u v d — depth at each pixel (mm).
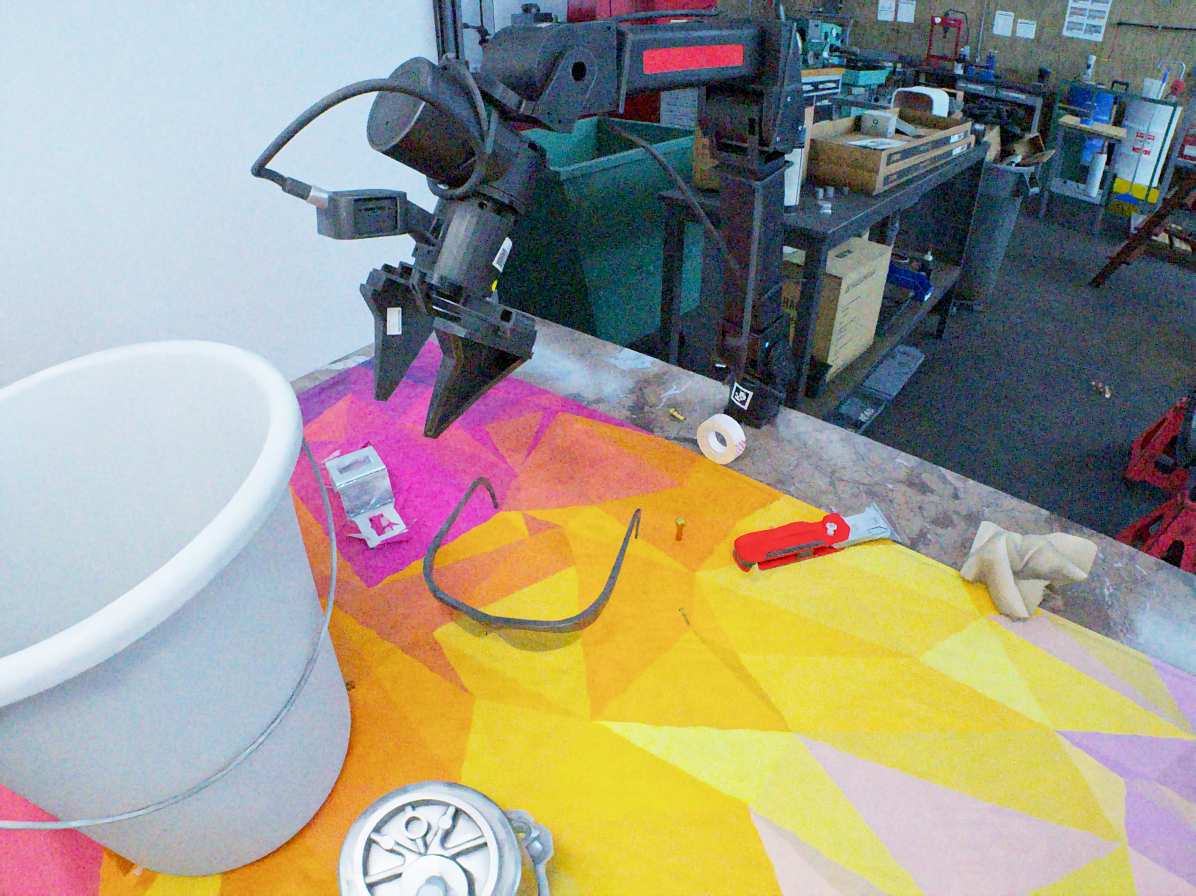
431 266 413
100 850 380
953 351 2828
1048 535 568
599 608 525
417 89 302
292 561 355
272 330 866
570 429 806
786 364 750
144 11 570
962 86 6664
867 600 577
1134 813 384
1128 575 578
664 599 588
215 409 421
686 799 436
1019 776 424
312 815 409
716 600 585
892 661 522
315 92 774
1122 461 2142
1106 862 359
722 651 540
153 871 371
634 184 2126
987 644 527
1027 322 3106
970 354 2807
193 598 266
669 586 600
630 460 754
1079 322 3133
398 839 299
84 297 648
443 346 396
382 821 301
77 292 639
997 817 401
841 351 1875
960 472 2120
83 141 581
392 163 911
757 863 395
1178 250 4045
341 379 919
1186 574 570
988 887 361
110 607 223
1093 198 4519
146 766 277
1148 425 2334
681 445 777
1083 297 3427
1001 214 2754
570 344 988
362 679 520
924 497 691
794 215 1372
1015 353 2823
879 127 1912
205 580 251
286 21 701
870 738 466
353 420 832
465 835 304
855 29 7652
